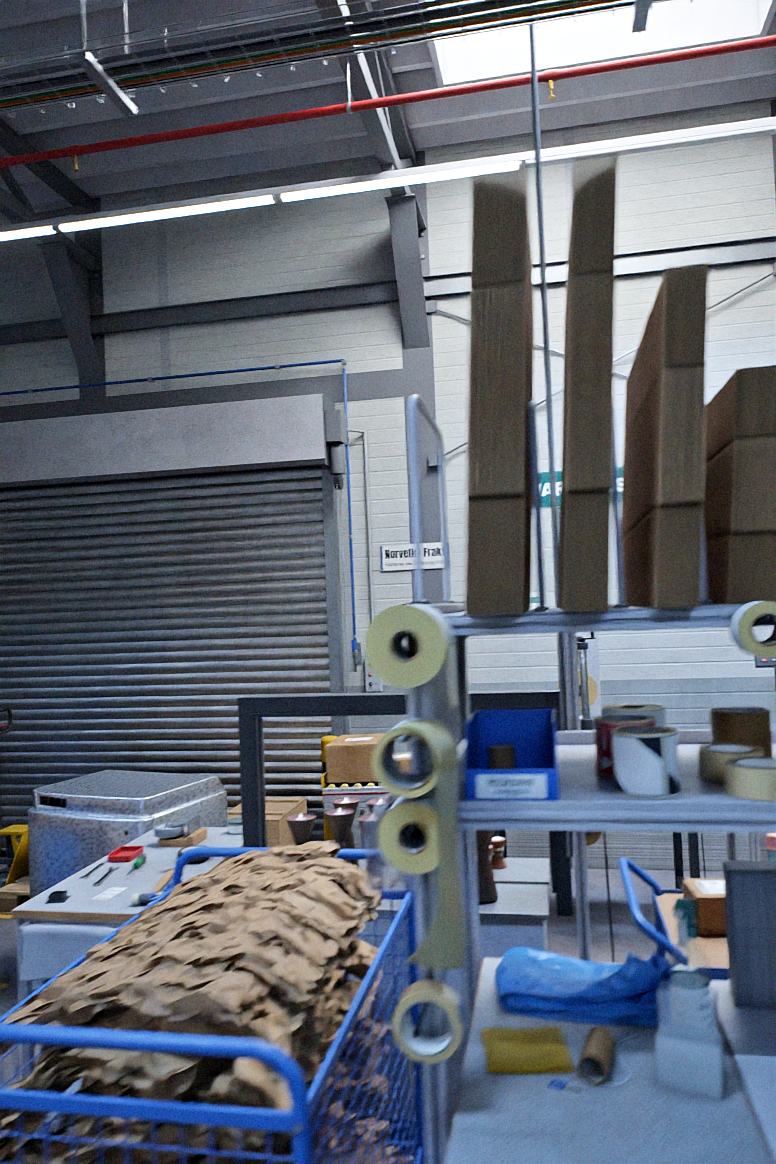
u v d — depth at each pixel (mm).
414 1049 1314
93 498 6353
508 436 1275
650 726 1471
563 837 2967
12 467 6242
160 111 5659
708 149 5649
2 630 6475
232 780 6090
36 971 2590
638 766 1391
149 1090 1445
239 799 6077
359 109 4090
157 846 3332
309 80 5182
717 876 5432
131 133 5735
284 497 6063
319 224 6163
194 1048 1361
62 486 6406
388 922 2838
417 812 1268
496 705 3022
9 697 6453
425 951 1190
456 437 5934
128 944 1788
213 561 6166
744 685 5528
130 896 2749
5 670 6464
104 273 6488
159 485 6253
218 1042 1359
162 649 6219
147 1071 1440
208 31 4900
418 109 5641
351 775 4776
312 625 6006
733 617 1279
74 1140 1414
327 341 6131
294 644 6024
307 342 6160
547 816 1344
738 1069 1421
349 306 6100
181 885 2366
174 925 1820
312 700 3154
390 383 6030
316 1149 1693
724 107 5635
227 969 1599
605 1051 1429
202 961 1606
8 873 5604
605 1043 1449
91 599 6344
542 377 5827
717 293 5617
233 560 6137
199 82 5276
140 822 3856
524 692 3005
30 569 6443
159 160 6035
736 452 1309
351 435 6080
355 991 2083
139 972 1562
